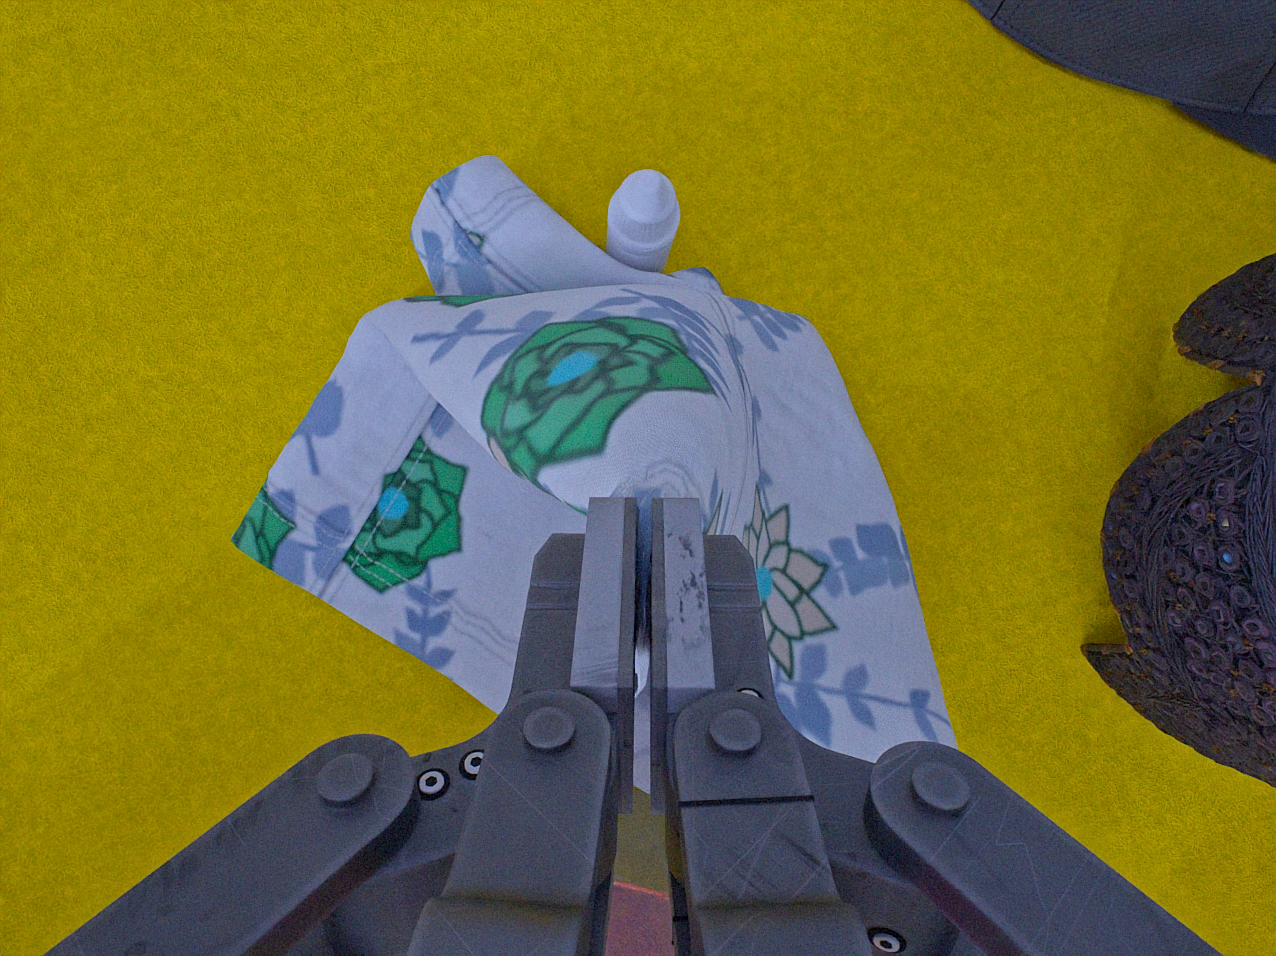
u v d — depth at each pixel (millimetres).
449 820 81
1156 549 247
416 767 86
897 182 321
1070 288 322
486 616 289
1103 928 67
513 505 296
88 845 286
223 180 307
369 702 295
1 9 307
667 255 287
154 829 288
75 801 287
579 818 75
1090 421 318
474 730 296
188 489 297
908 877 75
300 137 310
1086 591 313
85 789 288
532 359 185
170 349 301
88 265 302
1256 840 309
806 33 324
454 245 278
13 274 300
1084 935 67
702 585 103
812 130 321
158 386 300
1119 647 284
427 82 314
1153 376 321
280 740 293
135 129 306
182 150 307
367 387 301
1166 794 308
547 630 102
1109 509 272
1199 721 262
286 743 293
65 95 306
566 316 204
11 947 282
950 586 310
